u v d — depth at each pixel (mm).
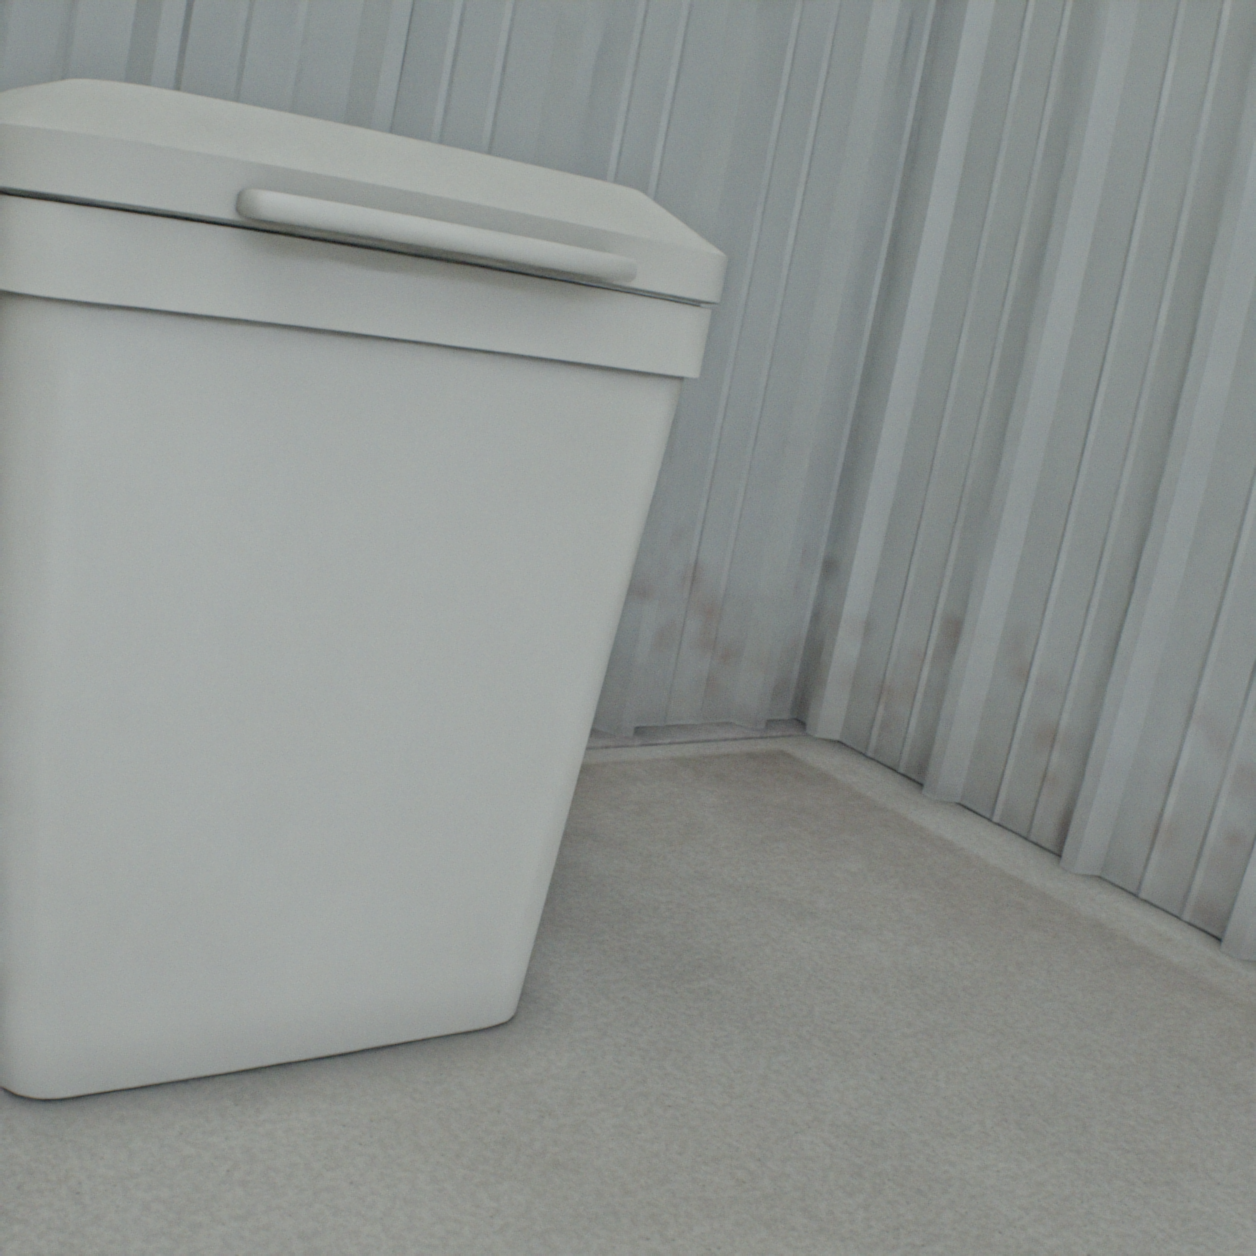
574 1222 694
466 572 733
